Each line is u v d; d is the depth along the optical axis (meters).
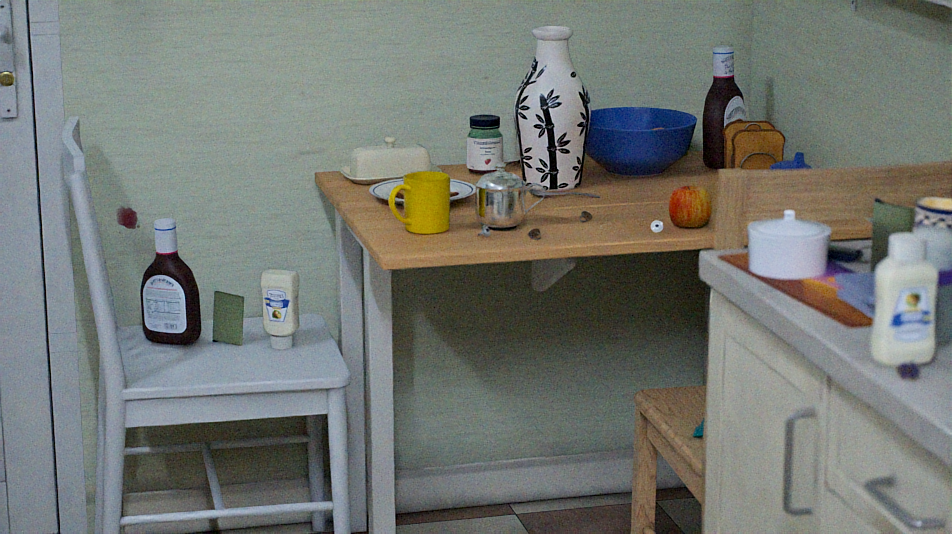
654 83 4.279
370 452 3.920
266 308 3.946
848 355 2.421
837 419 2.496
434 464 4.377
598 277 4.358
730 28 4.288
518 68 4.203
